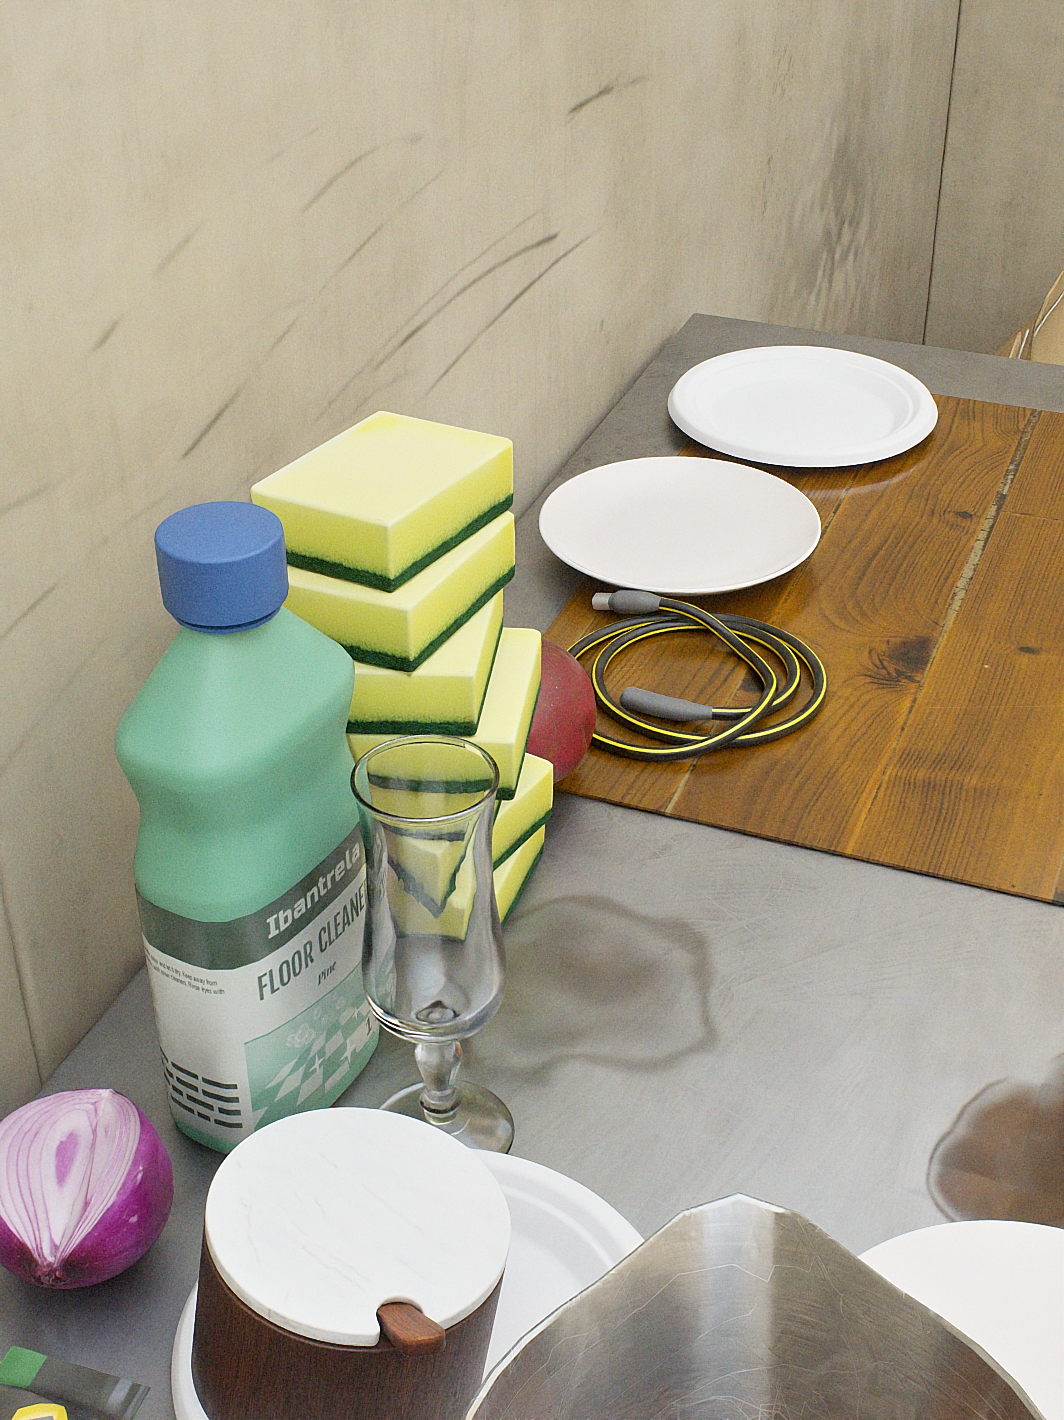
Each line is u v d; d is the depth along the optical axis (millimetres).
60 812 800
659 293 1425
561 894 903
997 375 1373
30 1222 686
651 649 1073
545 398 1243
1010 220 2411
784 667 1057
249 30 816
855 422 1304
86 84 716
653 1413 567
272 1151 662
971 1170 761
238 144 826
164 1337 699
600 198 1264
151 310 788
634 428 1308
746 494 1199
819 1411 562
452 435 814
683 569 1131
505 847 867
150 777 670
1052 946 870
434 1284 623
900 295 2324
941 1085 800
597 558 1141
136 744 672
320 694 697
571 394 1288
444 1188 660
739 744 991
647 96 1311
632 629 1078
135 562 816
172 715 668
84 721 803
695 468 1218
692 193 1452
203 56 786
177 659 672
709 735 991
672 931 881
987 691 1036
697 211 1473
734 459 1263
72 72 707
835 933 879
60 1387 654
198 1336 649
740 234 1600
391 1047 821
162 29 755
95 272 746
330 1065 777
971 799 957
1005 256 2437
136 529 811
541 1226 732
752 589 1126
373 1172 661
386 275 987
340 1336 602
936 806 953
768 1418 575
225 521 668
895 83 2054
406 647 764
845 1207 746
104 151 735
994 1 2284
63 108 706
